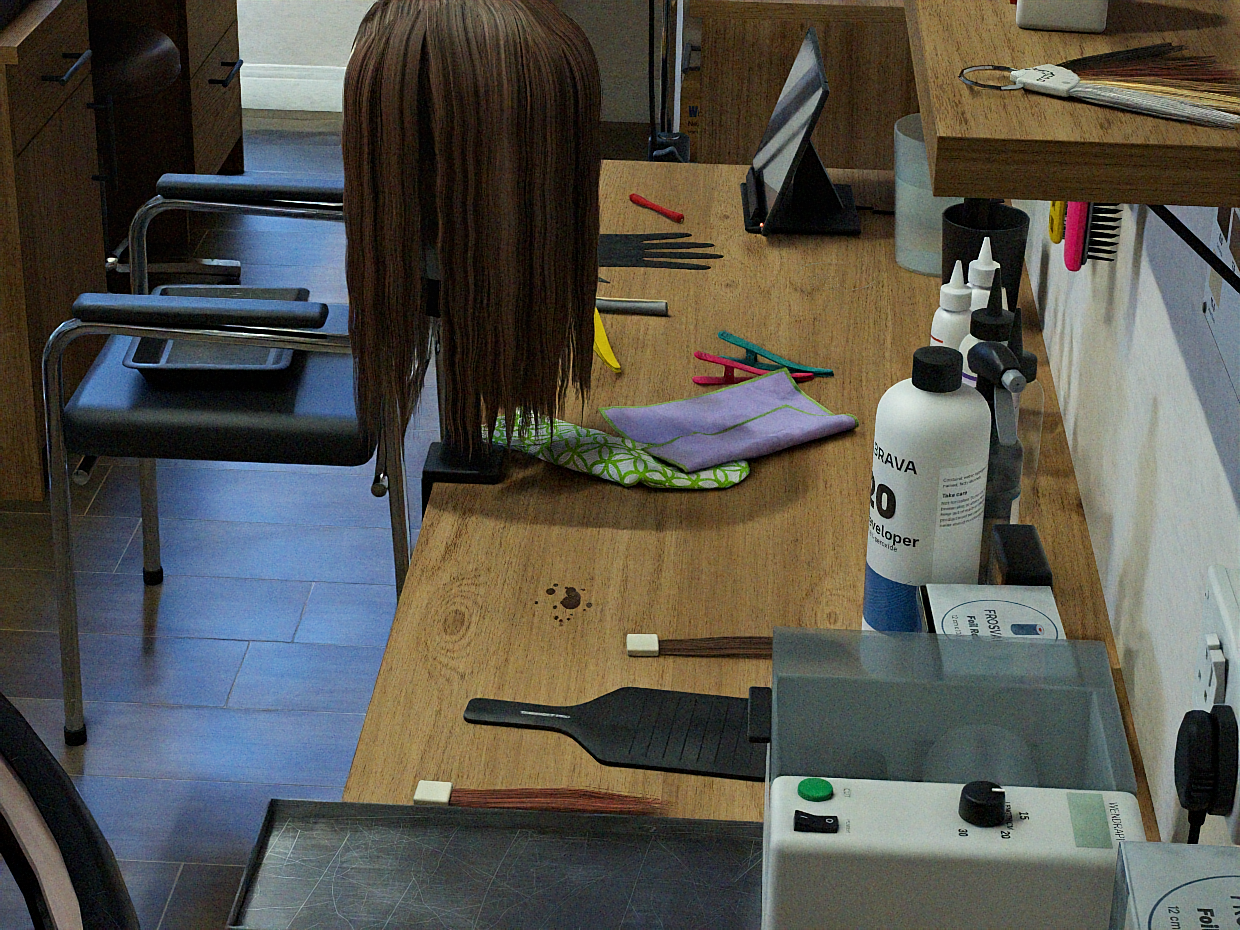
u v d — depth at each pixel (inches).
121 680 143.69
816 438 89.13
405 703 72.73
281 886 63.92
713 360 93.38
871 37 158.08
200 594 153.07
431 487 86.28
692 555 81.38
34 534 159.83
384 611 151.57
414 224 79.47
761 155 113.13
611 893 63.91
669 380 94.08
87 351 173.67
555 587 79.25
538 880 64.37
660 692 73.23
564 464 86.50
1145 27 50.84
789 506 84.72
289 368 135.89
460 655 75.29
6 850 43.55
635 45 236.07
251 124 235.79
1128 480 75.43
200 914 123.60
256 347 137.94
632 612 77.88
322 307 126.33
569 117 79.65
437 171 78.64
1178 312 67.94
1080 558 81.70
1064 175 44.39
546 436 88.52
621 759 69.92
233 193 142.74
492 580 79.59
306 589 153.89
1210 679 53.41
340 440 130.19
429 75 78.08
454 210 79.07
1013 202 111.93
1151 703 69.62
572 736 71.07
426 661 74.93
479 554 81.17
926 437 70.47
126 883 125.84
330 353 137.85
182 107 202.86
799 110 107.60
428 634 76.40
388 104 78.32
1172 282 69.10
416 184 78.78
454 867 64.82
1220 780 51.18
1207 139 44.35
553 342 82.38
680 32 128.51
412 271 80.03
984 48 49.26
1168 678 67.08
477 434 85.93
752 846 65.93
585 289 82.43
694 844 65.96
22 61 155.41
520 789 68.29
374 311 81.55
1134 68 47.60
